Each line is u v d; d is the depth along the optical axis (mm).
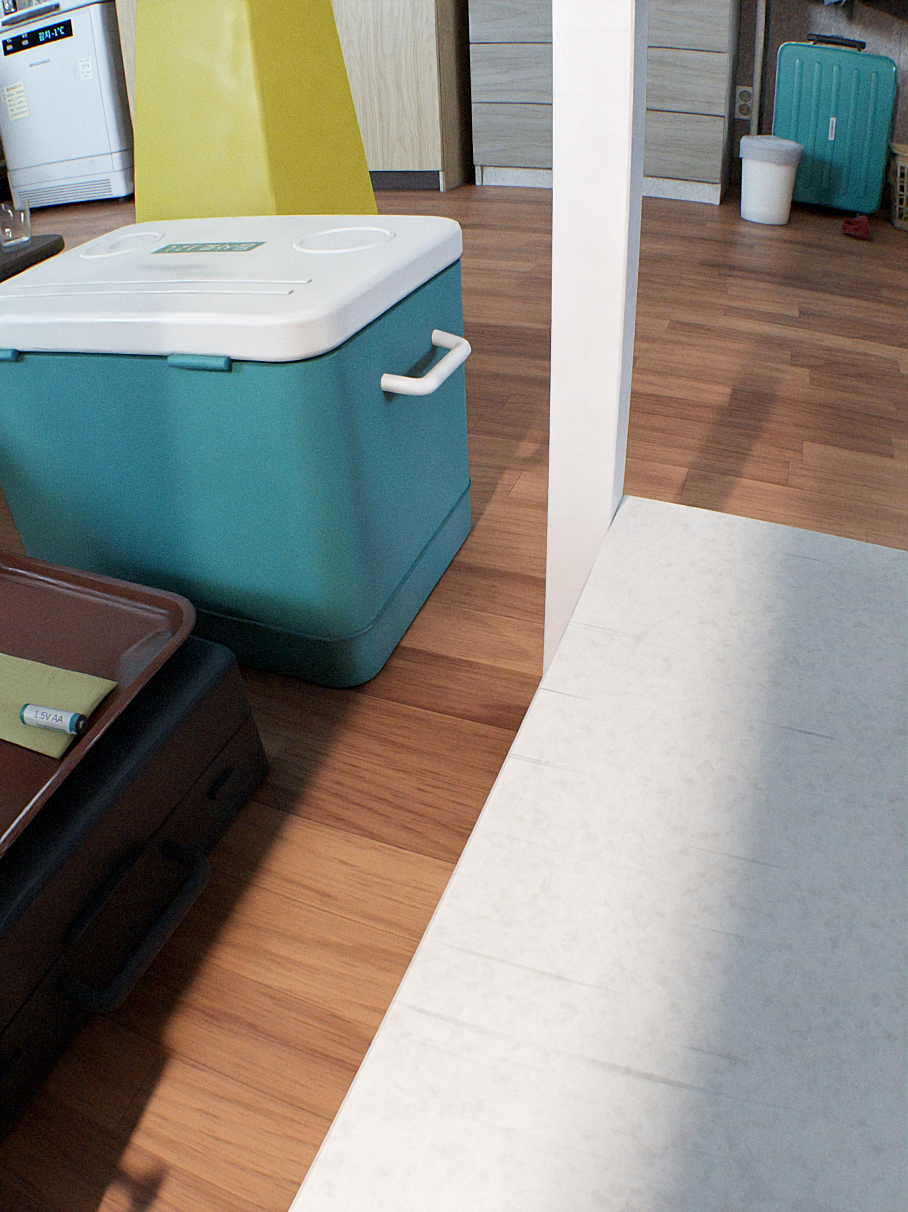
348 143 994
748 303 1490
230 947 525
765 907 291
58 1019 444
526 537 883
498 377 1208
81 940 445
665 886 301
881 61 1819
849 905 288
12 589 625
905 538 873
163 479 621
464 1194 216
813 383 1197
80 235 2326
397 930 537
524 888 304
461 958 282
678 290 1542
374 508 644
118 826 476
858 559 457
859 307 1506
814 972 268
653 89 2051
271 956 520
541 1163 223
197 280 571
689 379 1199
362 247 612
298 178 920
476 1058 252
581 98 336
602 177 359
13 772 477
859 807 324
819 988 263
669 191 2268
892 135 2222
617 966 277
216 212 923
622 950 282
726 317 1422
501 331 1361
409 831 600
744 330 1370
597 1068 248
